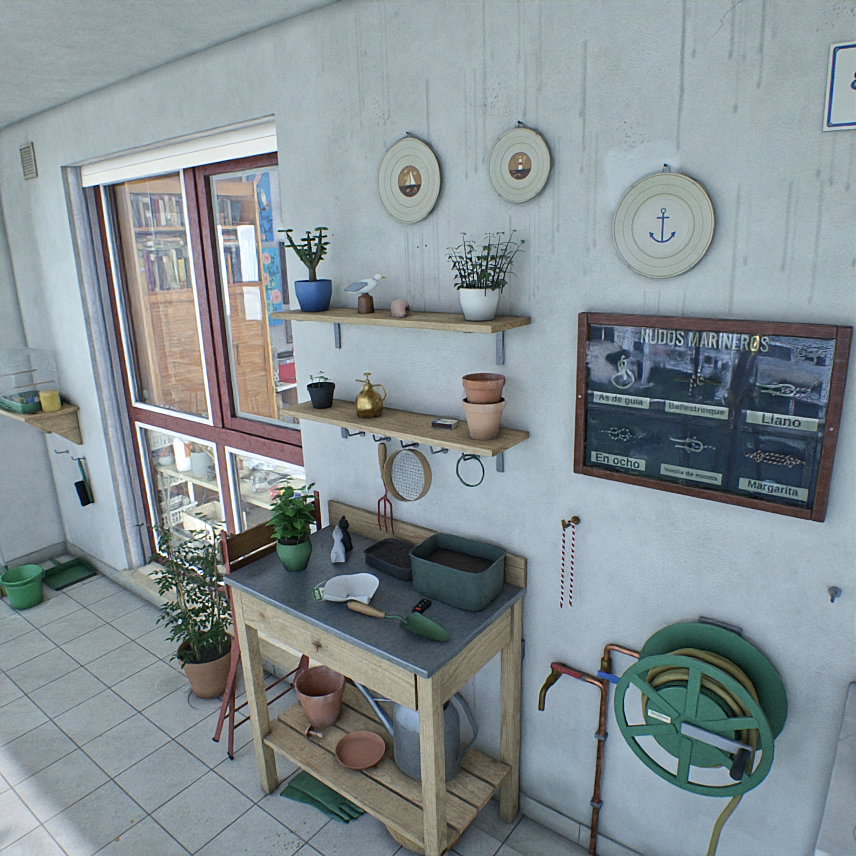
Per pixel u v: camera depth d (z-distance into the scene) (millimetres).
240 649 2020
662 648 1554
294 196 2024
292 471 3316
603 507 1623
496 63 1509
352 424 1834
